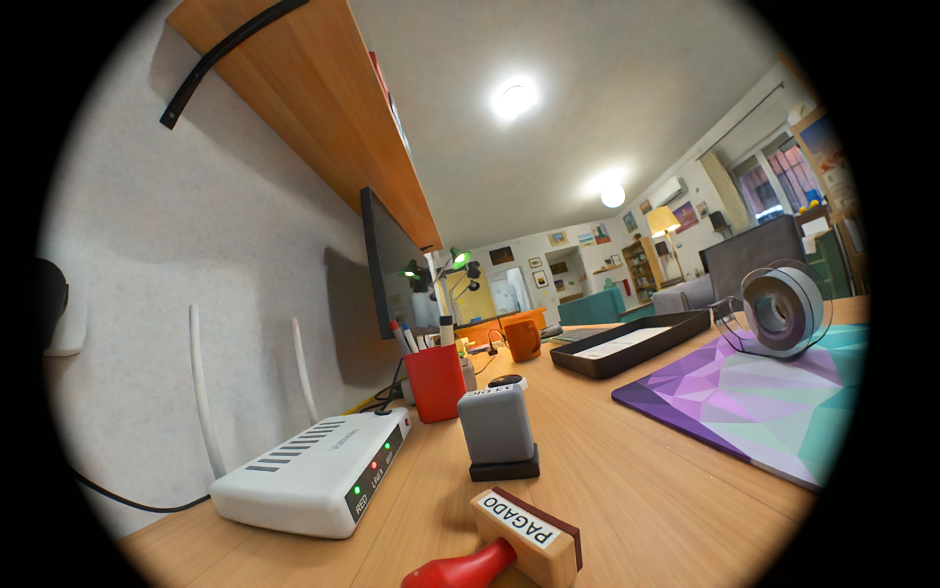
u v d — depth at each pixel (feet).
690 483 0.192
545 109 5.840
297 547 0.238
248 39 0.502
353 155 1.534
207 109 0.564
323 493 0.290
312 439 0.572
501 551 0.184
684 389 0.430
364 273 2.224
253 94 0.776
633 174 10.345
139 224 0.350
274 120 0.993
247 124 0.834
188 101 0.457
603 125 6.607
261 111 0.896
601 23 2.904
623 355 0.779
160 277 0.424
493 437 0.421
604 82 4.702
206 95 0.539
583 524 0.225
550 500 0.302
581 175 10.047
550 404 0.746
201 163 0.582
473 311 15.062
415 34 3.180
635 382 0.616
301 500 0.272
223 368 0.609
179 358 0.448
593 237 16.826
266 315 0.901
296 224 1.263
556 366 1.253
